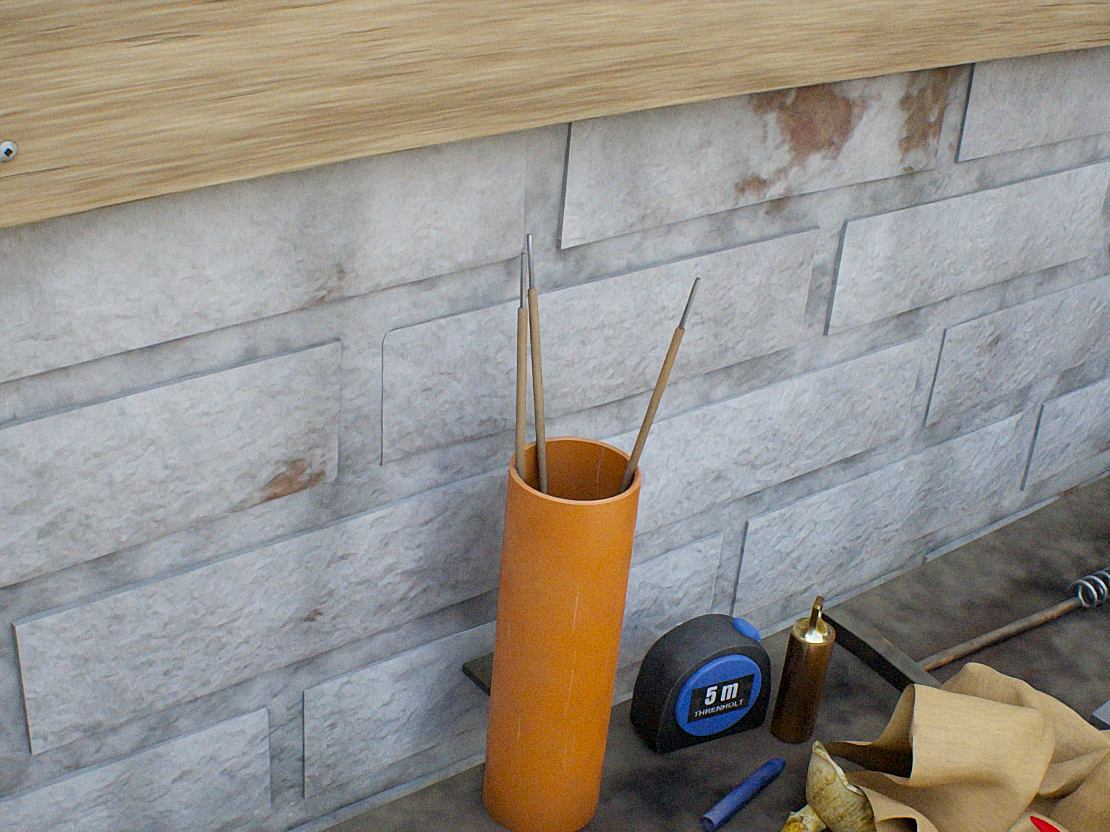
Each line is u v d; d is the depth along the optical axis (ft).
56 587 2.150
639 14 2.244
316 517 2.392
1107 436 3.925
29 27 1.689
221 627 2.352
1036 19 2.851
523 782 2.560
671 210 2.560
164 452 2.151
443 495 2.525
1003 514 3.763
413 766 2.792
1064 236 3.368
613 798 2.711
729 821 2.678
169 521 2.207
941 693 2.484
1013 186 3.162
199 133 1.891
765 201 2.713
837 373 3.043
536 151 2.342
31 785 2.265
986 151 3.048
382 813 2.631
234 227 2.060
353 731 2.641
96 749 2.318
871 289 2.993
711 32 2.348
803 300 2.881
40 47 1.709
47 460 2.037
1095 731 2.771
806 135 2.689
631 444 2.755
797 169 2.712
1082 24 2.955
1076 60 3.115
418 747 2.767
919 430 3.349
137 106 1.821
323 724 2.587
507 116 2.179
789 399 2.982
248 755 2.505
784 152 2.672
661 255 2.610
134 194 1.871
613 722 2.892
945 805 2.522
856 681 3.050
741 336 2.812
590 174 2.415
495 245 2.359
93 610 2.190
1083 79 3.161
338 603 2.482
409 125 2.082
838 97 2.699
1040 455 3.731
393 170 2.182
